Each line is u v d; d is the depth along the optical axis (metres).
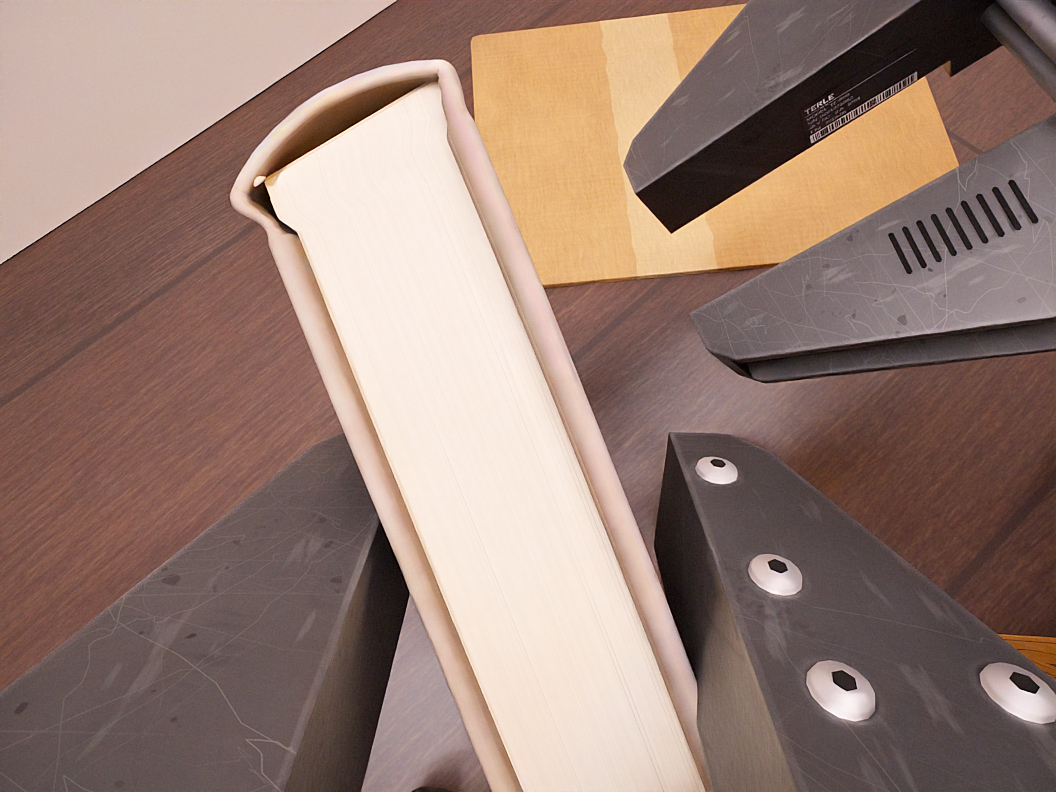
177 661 0.063
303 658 0.063
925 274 0.114
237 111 0.442
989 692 0.060
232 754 0.054
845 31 0.132
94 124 0.387
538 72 0.429
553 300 0.371
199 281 0.394
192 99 0.417
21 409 0.372
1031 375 0.335
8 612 0.330
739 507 0.084
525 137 0.410
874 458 0.325
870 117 0.395
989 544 0.307
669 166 0.149
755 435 0.334
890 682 0.061
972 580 0.302
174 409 0.365
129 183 0.426
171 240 0.407
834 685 0.059
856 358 0.137
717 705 0.073
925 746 0.055
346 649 0.068
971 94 0.401
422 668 0.306
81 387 0.374
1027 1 0.118
